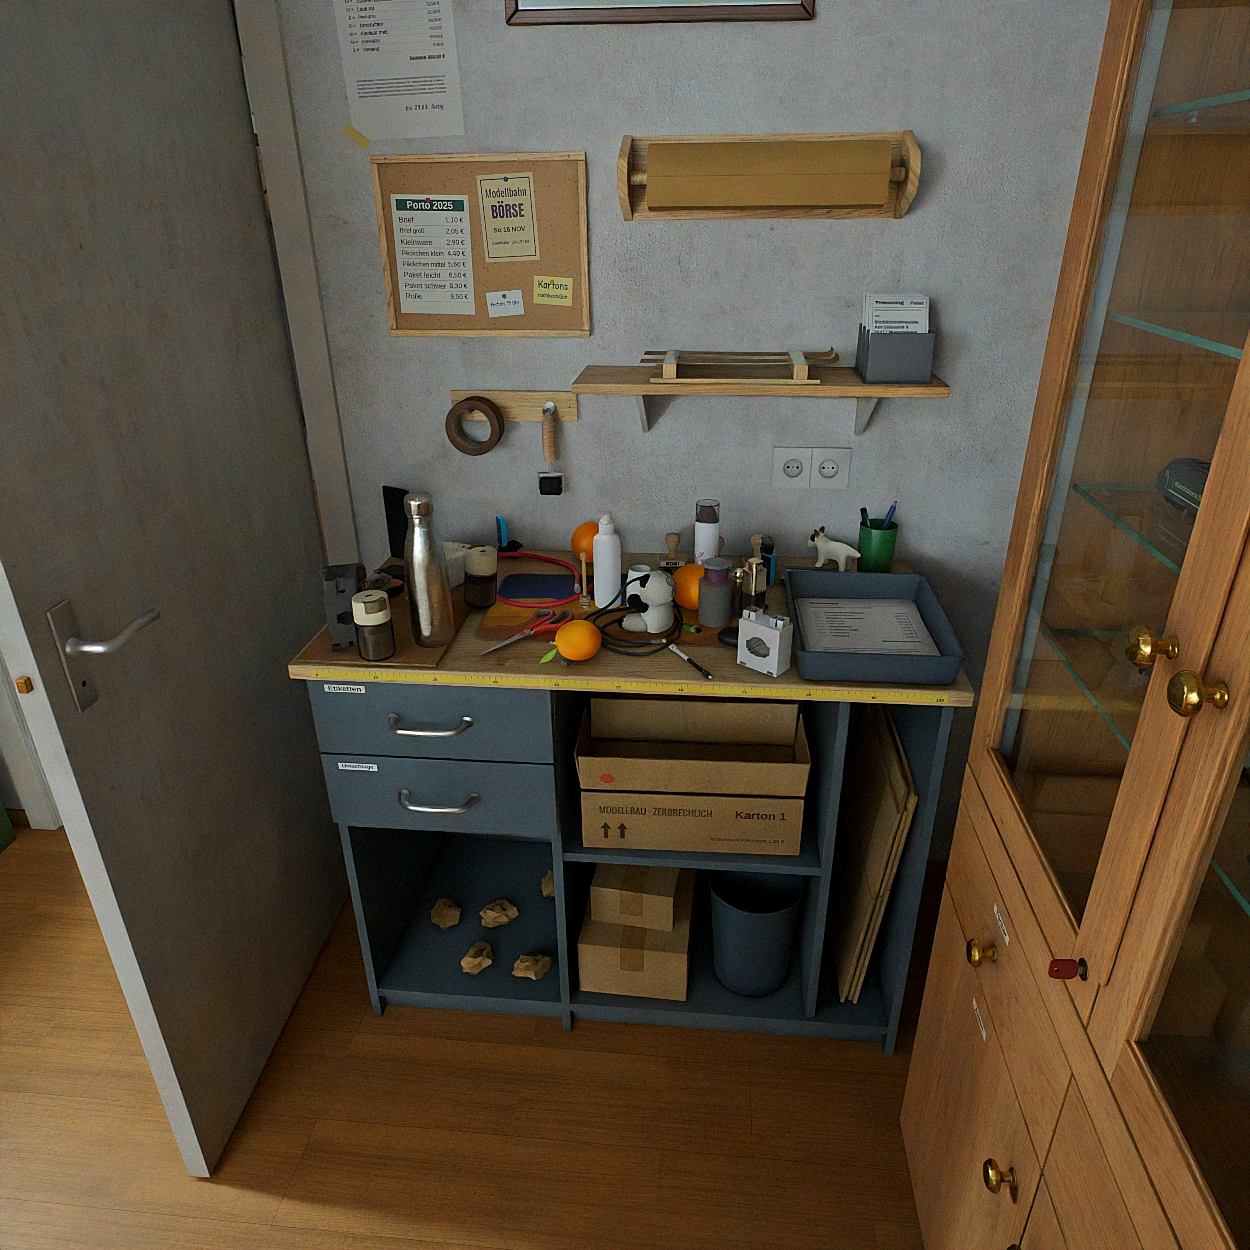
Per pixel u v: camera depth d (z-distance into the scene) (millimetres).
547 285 1689
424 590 1441
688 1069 1738
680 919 1815
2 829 2341
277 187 1657
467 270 1692
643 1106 1668
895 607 1613
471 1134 1621
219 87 1507
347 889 2166
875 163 1443
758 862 1603
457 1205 1506
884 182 1451
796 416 1761
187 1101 1468
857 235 1610
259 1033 1719
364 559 1993
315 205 1679
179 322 1402
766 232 1623
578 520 1902
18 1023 1851
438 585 1447
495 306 1715
